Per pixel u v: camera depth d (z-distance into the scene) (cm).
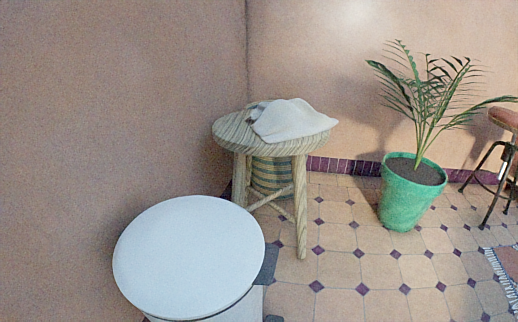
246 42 96.5
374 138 101.3
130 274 22.6
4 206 13.5
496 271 41.2
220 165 81.0
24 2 12.0
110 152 31.2
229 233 29.8
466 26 62.9
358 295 50.9
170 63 44.6
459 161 91.0
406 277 52.8
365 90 92.8
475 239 58.0
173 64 45.7
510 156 52.4
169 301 20.3
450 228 67.4
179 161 53.2
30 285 14.8
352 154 108.0
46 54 17.4
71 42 20.6
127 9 28.9
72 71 22.0
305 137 47.2
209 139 69.7
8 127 14.1
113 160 32.0
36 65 16.4
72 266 22.4
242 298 24.0
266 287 56.8
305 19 86.1
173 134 49.5
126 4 28.3
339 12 80.7
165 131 46.3
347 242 70.8
